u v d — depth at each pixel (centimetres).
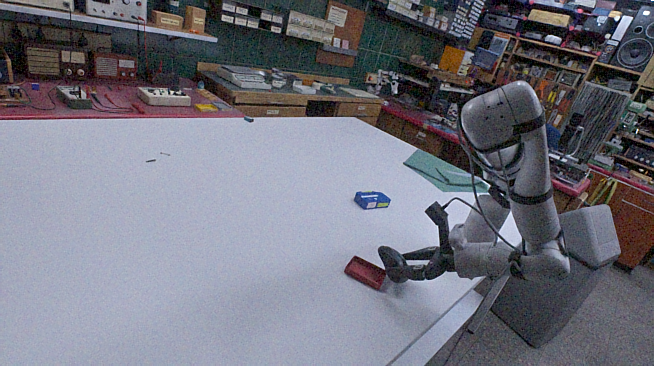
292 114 235.5
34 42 145.2
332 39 287.6
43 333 52.0
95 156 102.3
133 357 52.6
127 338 55.0
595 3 360.9
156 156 112.2
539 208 56.8
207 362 55.1
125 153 108.7
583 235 173.3
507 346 192.9
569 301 180.3
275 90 225.5
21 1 129.2
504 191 94.9
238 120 165.6
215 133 143.3
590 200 328.2
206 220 88.6
